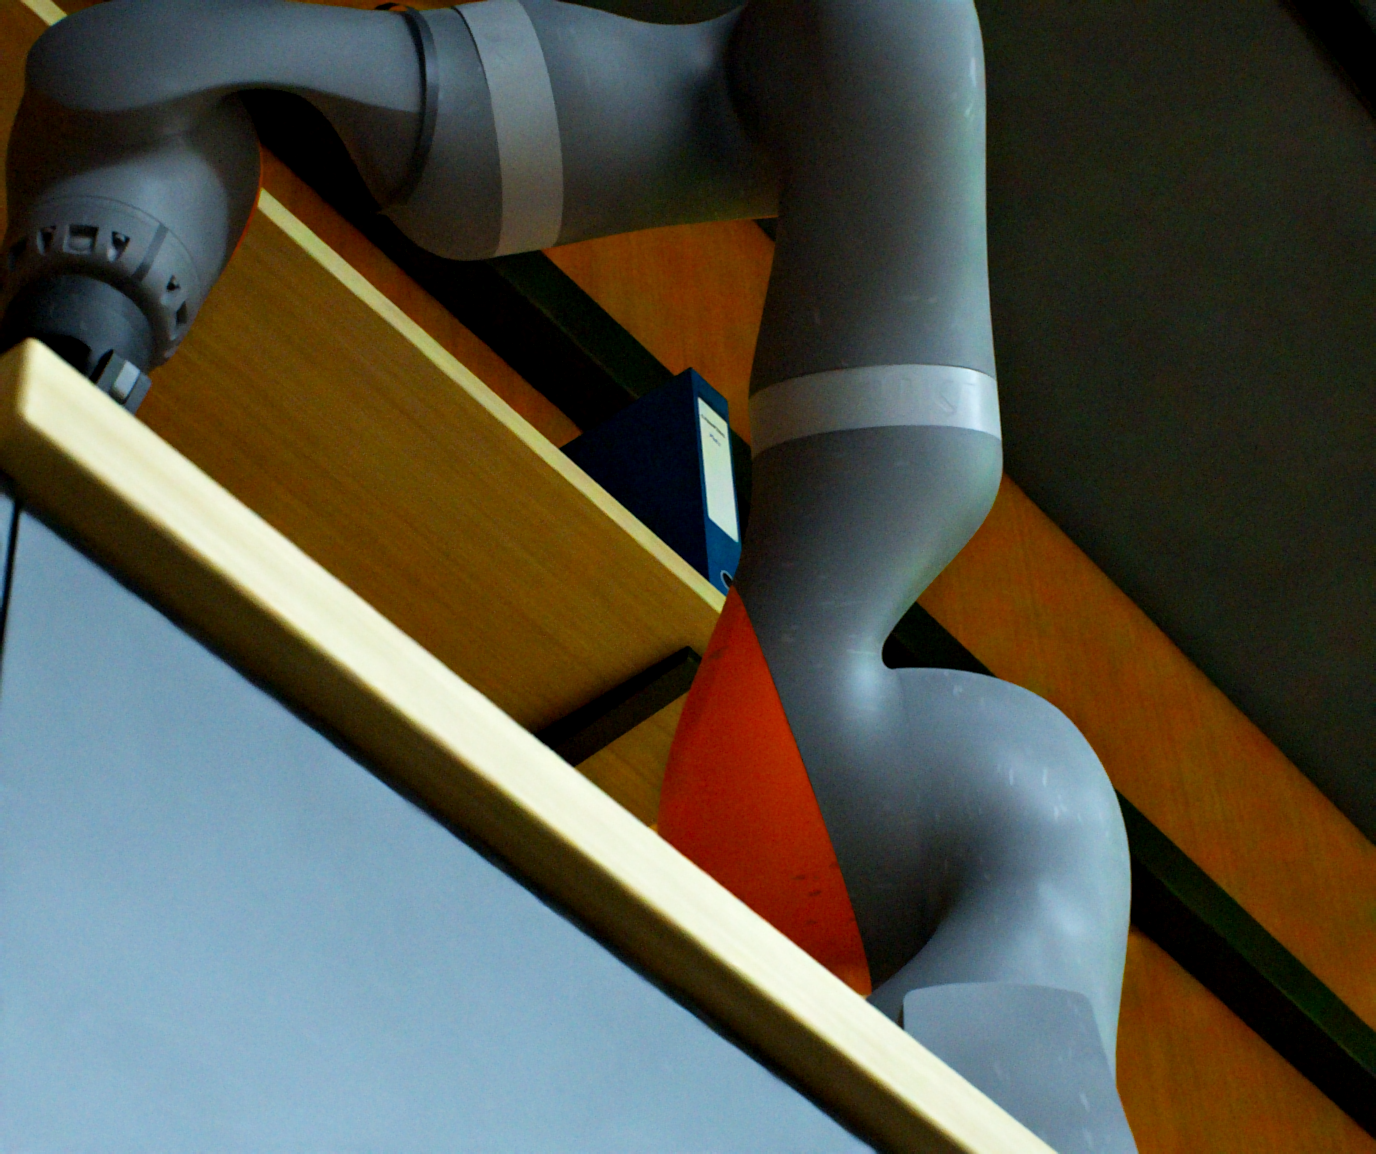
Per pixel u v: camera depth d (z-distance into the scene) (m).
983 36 3.260
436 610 2.218
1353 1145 3.588
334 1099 0.985
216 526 1.045
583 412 2.804
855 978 1.717
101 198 1.640
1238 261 3.489
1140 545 3.782
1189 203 3.428
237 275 2.001
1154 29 3.267
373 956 1.040
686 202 1.821
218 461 2.109
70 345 1.597
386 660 1.094
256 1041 0.966
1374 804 4.137
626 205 1.782
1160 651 3.849
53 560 0.998
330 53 1.691
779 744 1.699
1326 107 3.350
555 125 1.726
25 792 0.931
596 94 1.733
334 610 1.081
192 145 1.674
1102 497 3.723
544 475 2.136
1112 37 3.271
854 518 1.726
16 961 0.892
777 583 1.730
